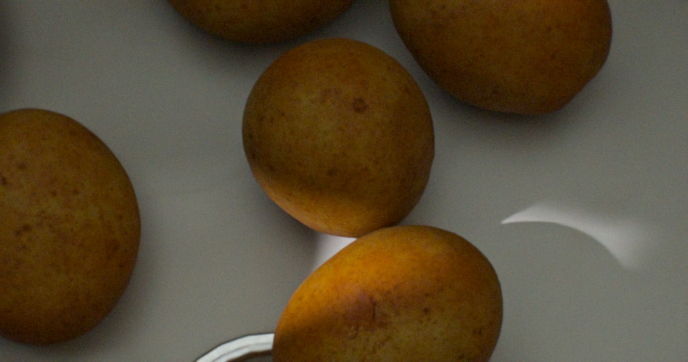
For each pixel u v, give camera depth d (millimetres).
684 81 697
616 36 702
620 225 684
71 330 639
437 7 640
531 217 685
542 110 658
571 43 640
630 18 703
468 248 626
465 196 687
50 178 626
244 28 663
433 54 649
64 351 676
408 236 623
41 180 625
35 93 700
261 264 682
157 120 697
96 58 703
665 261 680
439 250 617
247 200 689
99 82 701
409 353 605
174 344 676
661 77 697
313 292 620
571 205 686
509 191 688
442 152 692
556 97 651
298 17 661
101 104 699
